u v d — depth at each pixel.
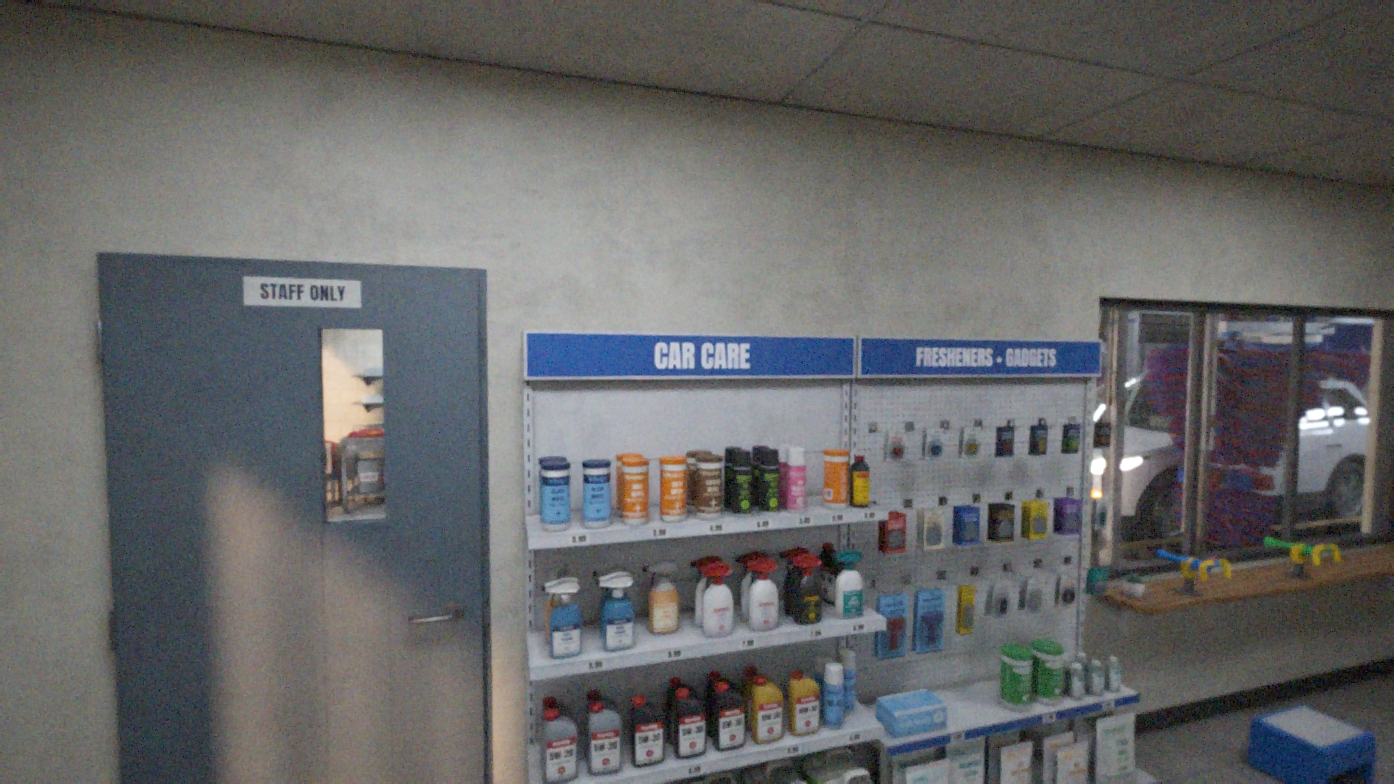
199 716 1.801
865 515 2.105
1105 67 2.007
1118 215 2.819
